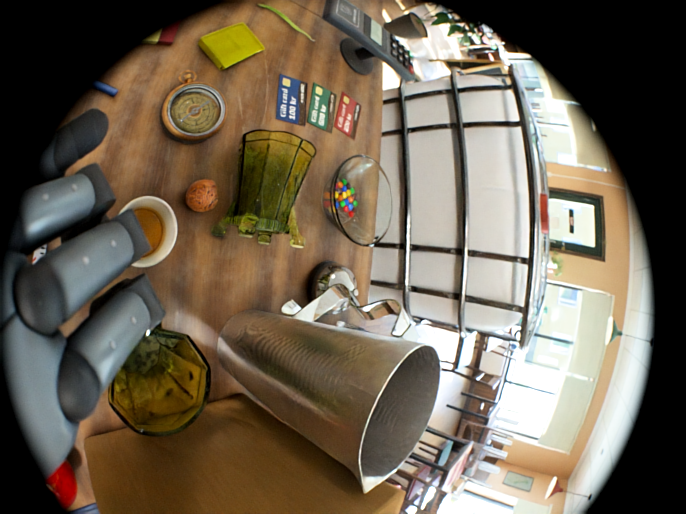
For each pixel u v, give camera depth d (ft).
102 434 0.828
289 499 0.711
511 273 2.574
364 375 0.679
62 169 0.186
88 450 0.712
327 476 0.816
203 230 1.053
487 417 11.760
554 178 11.271
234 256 1.176
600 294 10.086
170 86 0.761
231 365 1.091
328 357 0.778
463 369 14.181
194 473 0.765
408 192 3.031
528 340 2.959
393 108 2.946
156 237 0.831
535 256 2.191
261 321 1.082
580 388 10.949
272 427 1.060
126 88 0.634
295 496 0.725
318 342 0.845
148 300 0.291
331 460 0.885
